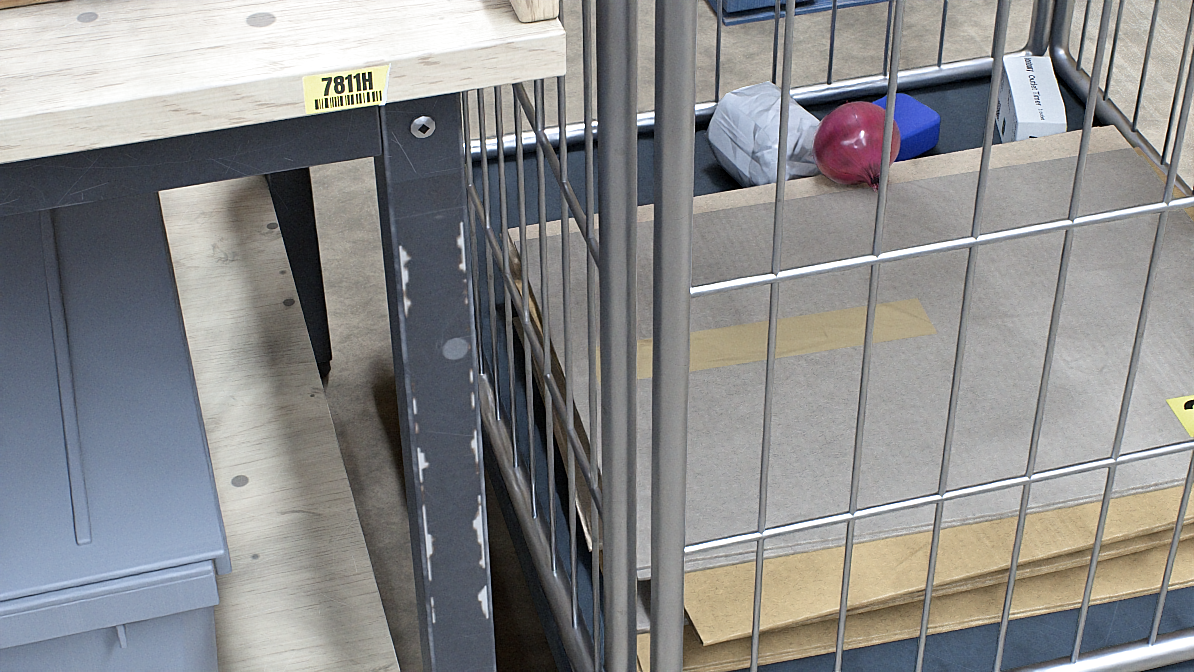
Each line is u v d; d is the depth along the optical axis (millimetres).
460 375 1076
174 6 925
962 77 2080
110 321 1253
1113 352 1622
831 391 1589
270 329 1737
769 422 1191
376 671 1433
